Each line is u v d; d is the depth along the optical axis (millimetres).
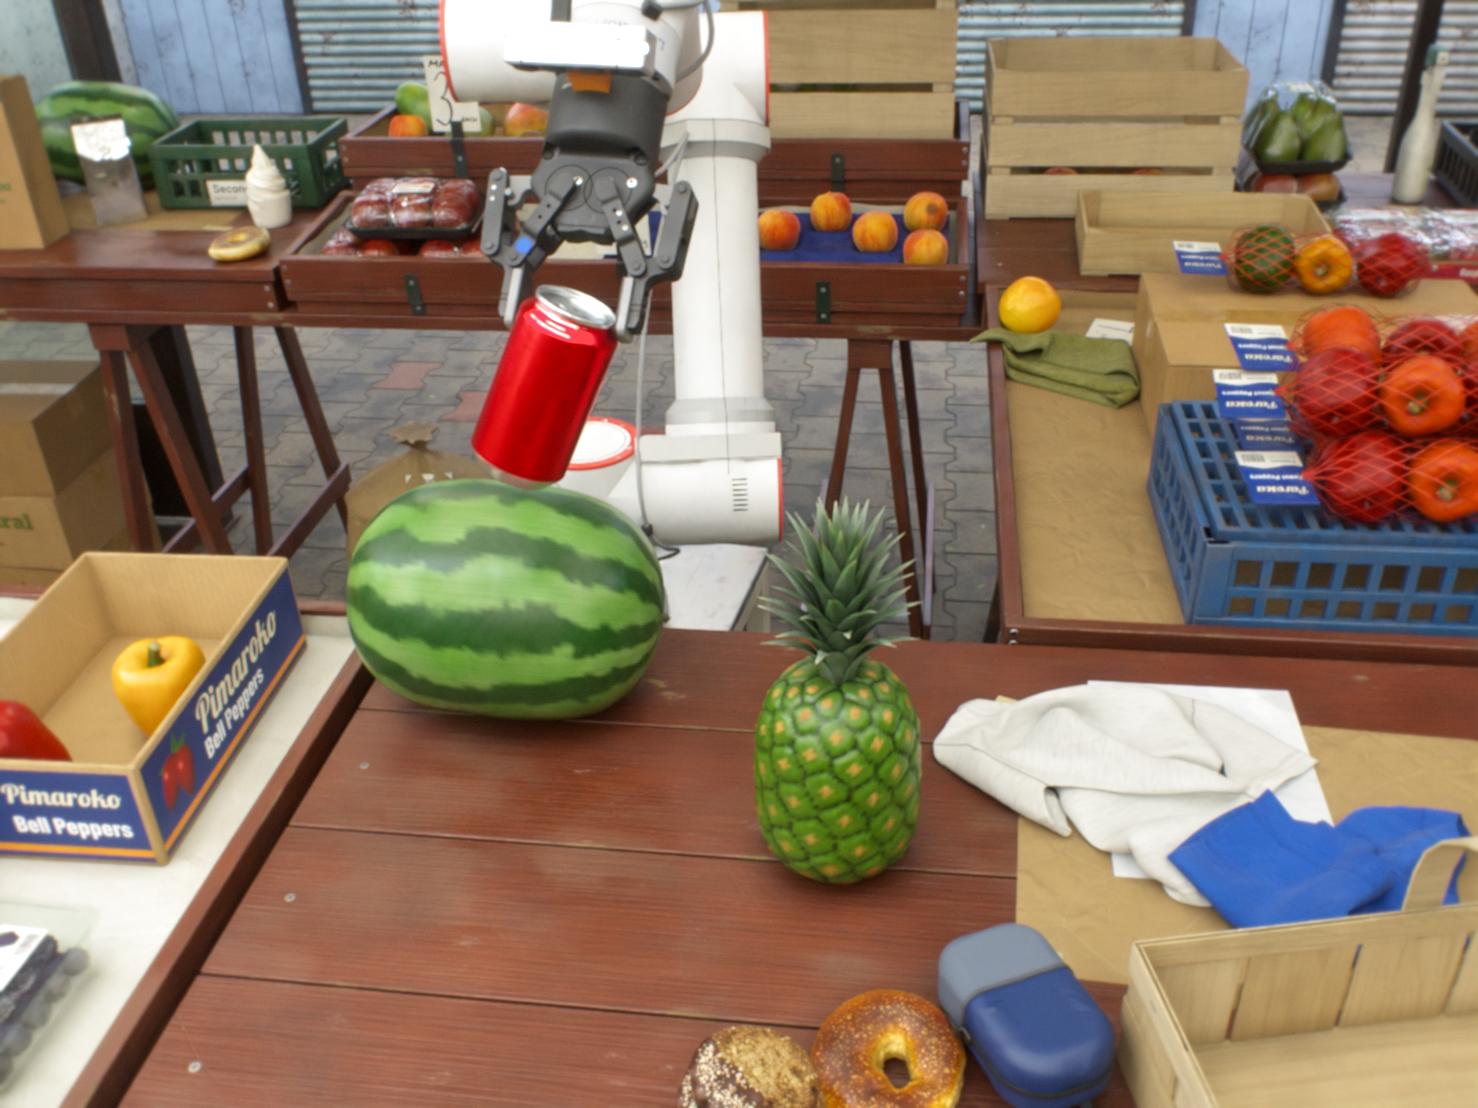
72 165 2527
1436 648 1199
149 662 1142
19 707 1077
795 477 3441
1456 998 859
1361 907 931
